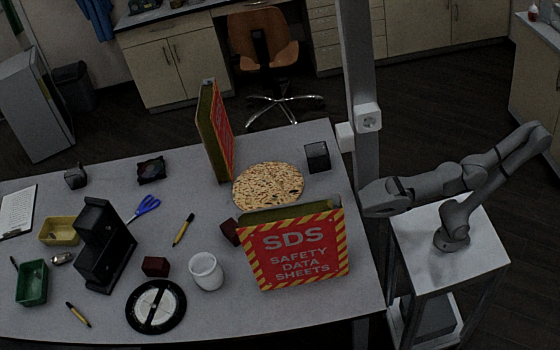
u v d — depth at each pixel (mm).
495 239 1098
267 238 998
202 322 1099
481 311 1222
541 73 1976
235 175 1579
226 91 3494
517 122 2499
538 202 1948
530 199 1985
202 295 1177
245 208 1417
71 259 1368
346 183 1422
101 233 1245
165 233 1411
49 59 3820
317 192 1421
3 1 4773
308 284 1137
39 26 3604
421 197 973
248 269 1225
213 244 1332
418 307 1101
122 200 1592
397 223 1262
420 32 3186
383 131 2774
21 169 3348
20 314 1191
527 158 943
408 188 969
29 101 3087
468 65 3159
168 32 3088
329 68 3349
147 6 3181
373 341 1639
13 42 4684
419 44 3251
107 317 1156
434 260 1113
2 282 1323
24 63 3028
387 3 3033
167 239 1387
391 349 1580
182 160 1716
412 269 1112
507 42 3256
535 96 2094
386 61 3403
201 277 1138
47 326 1143
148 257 1272
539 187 2025
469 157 986
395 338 1500
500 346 1394
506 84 2849
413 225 1238
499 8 3060
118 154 3217
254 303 1122
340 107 3091
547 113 1982
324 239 1017
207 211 1458
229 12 3027
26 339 1101
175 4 3047
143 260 1265
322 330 1753
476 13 3089
